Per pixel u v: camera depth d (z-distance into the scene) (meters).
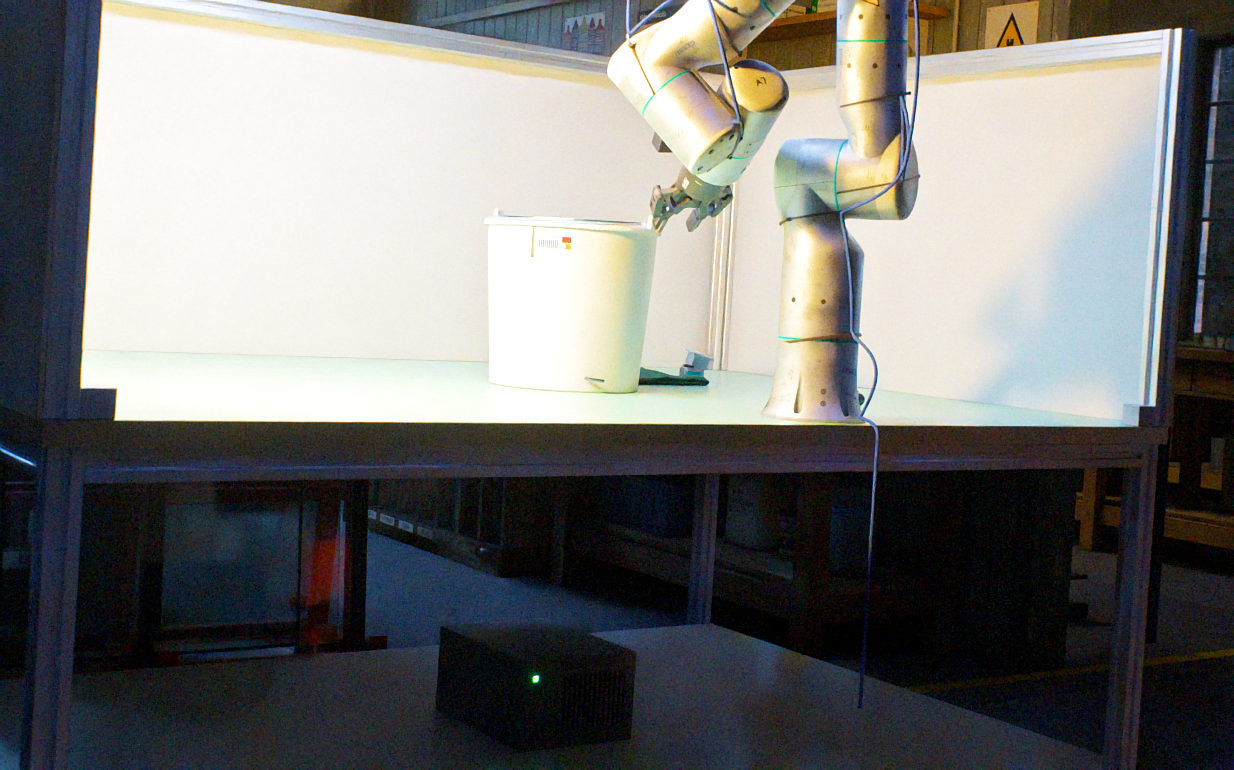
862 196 2.446
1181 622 5.596
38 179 1.809
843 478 5.310
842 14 2.433
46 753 1.822
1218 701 4.460
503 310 2.810
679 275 3.862
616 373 2.810
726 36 2.372
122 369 2.626
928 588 4.779
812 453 2.426
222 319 3.234
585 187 3.699
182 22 3.157
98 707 2.842
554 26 6.888
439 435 2.059
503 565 5.604
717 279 3.887
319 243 3.341
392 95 3.416
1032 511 4.644
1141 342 2.934
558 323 2.764
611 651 2.847
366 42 3.377
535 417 2.218
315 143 3.325
